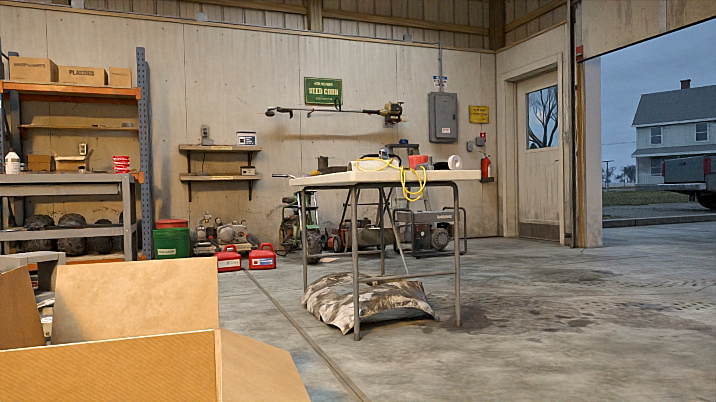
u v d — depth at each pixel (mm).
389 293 2299
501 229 6427
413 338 2137
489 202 6436
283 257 4895
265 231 5370
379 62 5838
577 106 5115
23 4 4524
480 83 6361
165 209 4997
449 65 6189
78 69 4318
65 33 4658
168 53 4989
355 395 1554
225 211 5213
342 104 5659
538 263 4154
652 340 2043
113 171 4309
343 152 5688
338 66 5652
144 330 1235
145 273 1285
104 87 4282
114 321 1225
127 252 2623
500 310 2591
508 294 2975
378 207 5650
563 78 5337
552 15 5734
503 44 6499
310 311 2567
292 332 2269
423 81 6057
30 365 551
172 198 5020
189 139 5072
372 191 5827
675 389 1553
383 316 2520
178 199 5041
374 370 1768
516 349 1963
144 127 4391
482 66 6368
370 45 5794
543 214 5920
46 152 4614
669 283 3205
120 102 4766
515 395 1530
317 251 4292
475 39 6546
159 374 600
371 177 1999
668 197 19864
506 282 3352
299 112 5492
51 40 4617
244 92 5269
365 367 1799
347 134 5703
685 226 7438
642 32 4332
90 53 4735
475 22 6542
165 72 4981
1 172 2478
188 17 5231
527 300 2807
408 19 6139
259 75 5325
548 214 5841
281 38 5407
